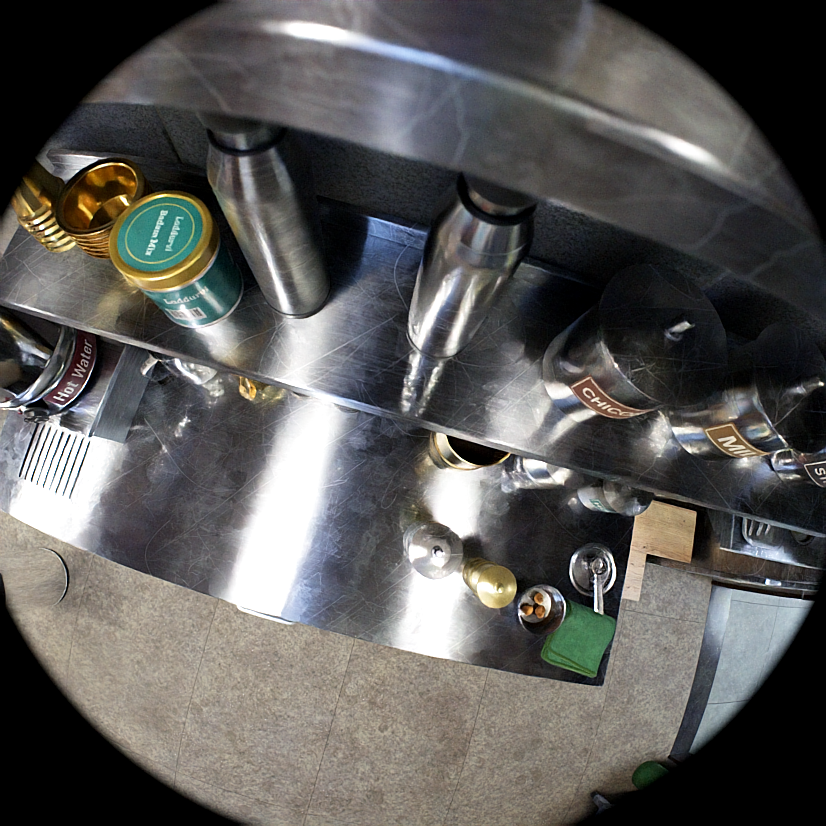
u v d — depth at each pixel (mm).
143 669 1453
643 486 421
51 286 393
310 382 400
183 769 1366
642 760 1557
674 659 1686
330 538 856
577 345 353
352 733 1491
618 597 891
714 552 1252
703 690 1661
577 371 359
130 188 372
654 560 1540
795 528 434
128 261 305
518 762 1521
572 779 1517
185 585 800
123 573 1533
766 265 95
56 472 850
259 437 889
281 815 1366
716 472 427
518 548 894
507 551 890
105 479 829
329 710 1504
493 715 1562
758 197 77
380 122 91
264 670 1514
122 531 809
